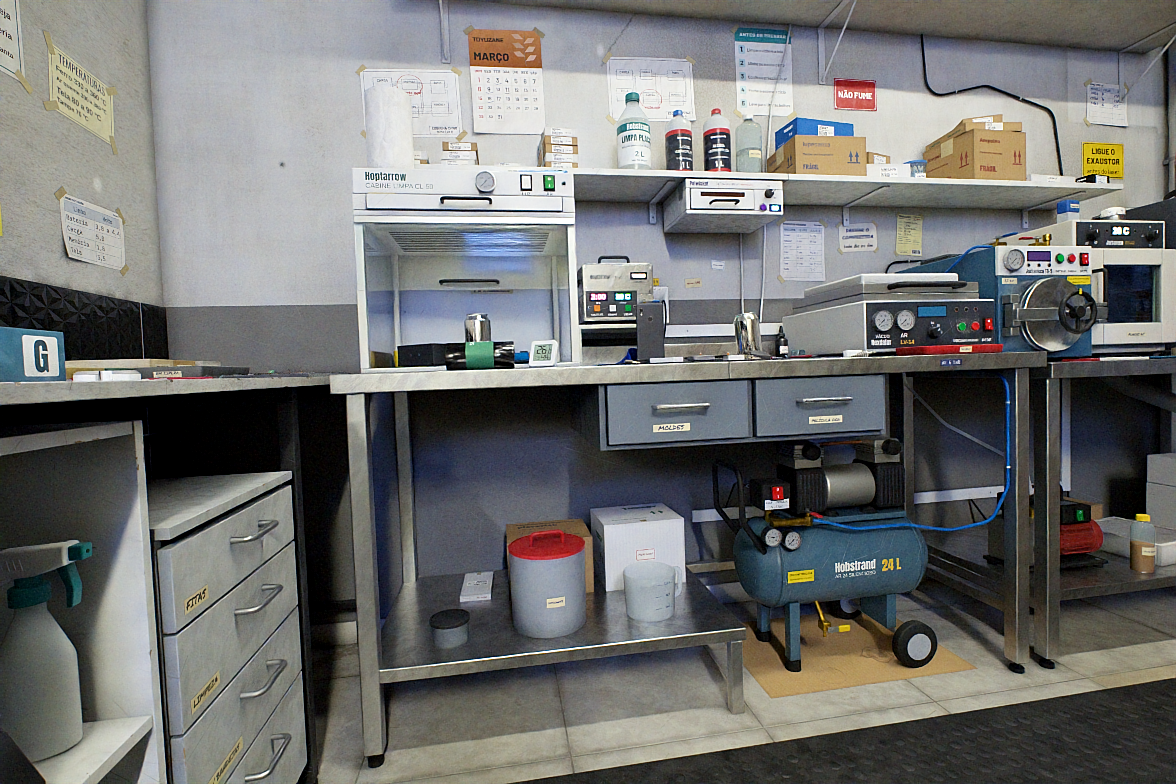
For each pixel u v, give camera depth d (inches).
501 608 57.79
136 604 25.17
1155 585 59.43
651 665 60.85
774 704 53.06
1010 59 81.33
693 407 47.07
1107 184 73.15
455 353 46.75
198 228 64.19
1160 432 85.45
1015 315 59.38
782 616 71.56
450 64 68.27
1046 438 56.19
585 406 55.66
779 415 50.00
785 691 55.05
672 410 48.32
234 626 32.29
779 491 58.55
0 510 24.15
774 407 49.90
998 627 66.51
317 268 66.47
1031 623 67.18
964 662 59.07
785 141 70.34
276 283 65.77
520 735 49.80
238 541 32.24
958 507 82.19
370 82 66.71
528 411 71.19
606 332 70.05
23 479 24.27
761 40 74.77
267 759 35.80
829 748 46.51
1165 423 84.73
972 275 64.22
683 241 73.90
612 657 62.84
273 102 65.10
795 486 60.05
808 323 67.14
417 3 67.41
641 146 65.32
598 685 57.33
